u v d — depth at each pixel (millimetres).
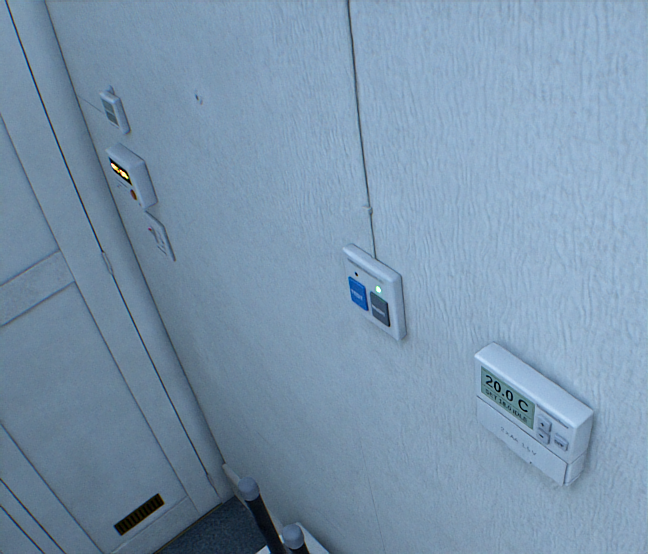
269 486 1836
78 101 1162
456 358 716
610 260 479
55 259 1335
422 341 746
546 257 525
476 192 535
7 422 1469
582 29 371
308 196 733
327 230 749
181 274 1288
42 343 1433
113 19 822
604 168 430
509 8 395
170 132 910
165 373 1769
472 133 495
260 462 1741
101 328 1533
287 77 616
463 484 894
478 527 943
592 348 552
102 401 1665
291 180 738
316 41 550
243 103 708
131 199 1143
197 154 886
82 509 1807
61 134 1177
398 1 454
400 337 754
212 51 685
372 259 707
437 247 620
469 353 692
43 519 1704
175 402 1855
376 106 552
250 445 1712
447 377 755
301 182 725
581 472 657
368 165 616
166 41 748
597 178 440
